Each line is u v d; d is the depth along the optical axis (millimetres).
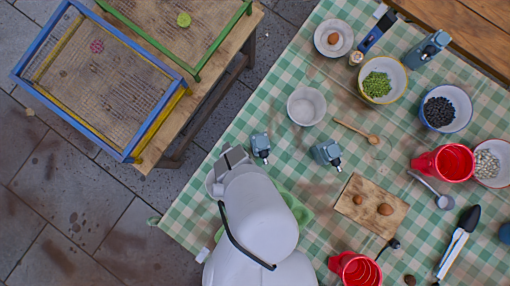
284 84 728
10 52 1538
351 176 705
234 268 307
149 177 1467
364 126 713
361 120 714
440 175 612
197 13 949
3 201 1502
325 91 722
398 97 662
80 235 1472
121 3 1034
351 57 691
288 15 1468
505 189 688
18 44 1538
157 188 1462
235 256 306
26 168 1504
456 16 979
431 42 609
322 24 711
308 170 715
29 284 1474
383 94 700
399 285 691
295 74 728
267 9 1476
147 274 1444
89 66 878
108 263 1456
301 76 727
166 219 728
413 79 712
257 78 1461
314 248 705
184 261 1437
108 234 1463
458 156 646
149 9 958
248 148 725
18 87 1527
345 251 699
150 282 1442
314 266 703
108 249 1461
